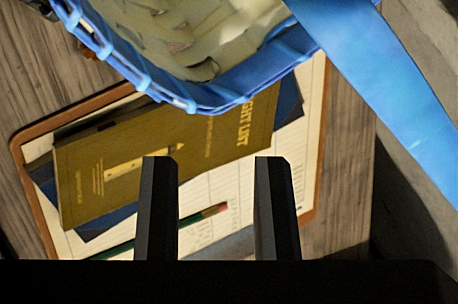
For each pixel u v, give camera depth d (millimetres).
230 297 229
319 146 904
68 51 657
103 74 691
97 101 705
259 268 236
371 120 921
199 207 880
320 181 956
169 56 534
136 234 264
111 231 841
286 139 864
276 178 287
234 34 546
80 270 234
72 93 691
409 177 1148
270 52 539
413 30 950
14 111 675
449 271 1169
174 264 236
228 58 544
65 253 832
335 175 969
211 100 532
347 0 321
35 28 625
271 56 538
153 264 236
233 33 546
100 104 709
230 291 230
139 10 540
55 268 235
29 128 691
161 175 288
